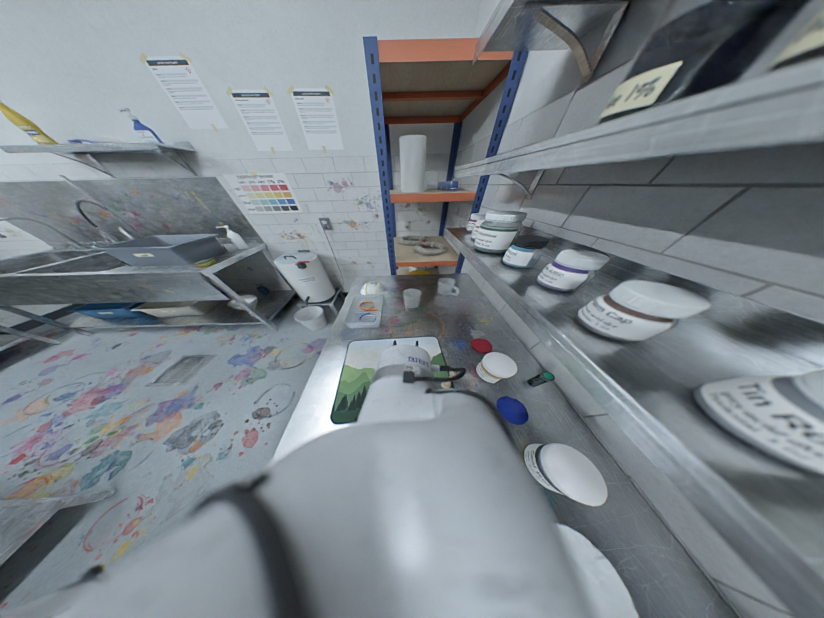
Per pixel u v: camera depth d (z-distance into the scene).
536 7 0.266
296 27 0.745
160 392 1.184
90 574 0.100
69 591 0.091
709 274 0.206
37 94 0.871
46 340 1.520
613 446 0.311
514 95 0.533
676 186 0.228
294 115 0.946
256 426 1.003
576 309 0.225
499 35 0.319
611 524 0.251
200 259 1.173
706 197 0.205
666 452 0.115
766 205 0.172
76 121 0.946
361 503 0.050
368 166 1.126
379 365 0.223
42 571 0.633
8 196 1.213
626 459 0.293
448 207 1.288
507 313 0.613
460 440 0.071
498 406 0.380
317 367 0.479
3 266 1.311
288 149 1.053
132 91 0.870
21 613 0.079
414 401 0.150
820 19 0.089
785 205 0.164
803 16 0.153
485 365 0.393
